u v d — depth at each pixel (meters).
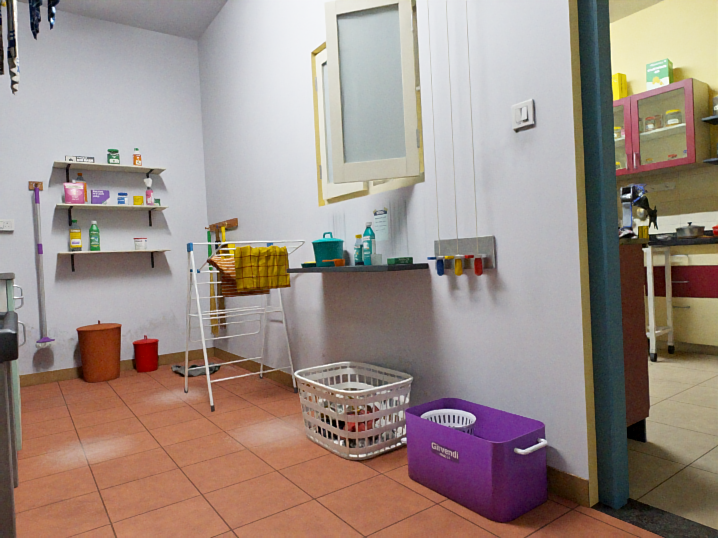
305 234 2.959
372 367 2.405
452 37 1.909
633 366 1.977
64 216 3.806
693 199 4.023
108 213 3.985
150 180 3.970
